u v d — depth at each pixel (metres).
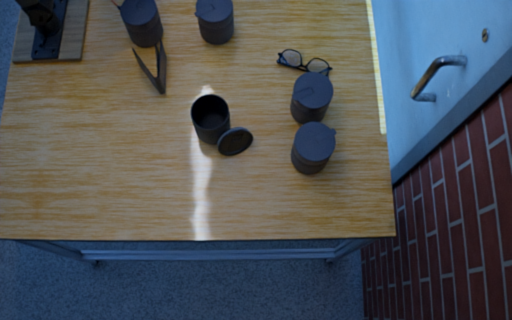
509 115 0.774
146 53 1.238
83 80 1.215
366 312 1.773
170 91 1.208
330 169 1.155
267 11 1.277
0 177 1.139
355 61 1.238
